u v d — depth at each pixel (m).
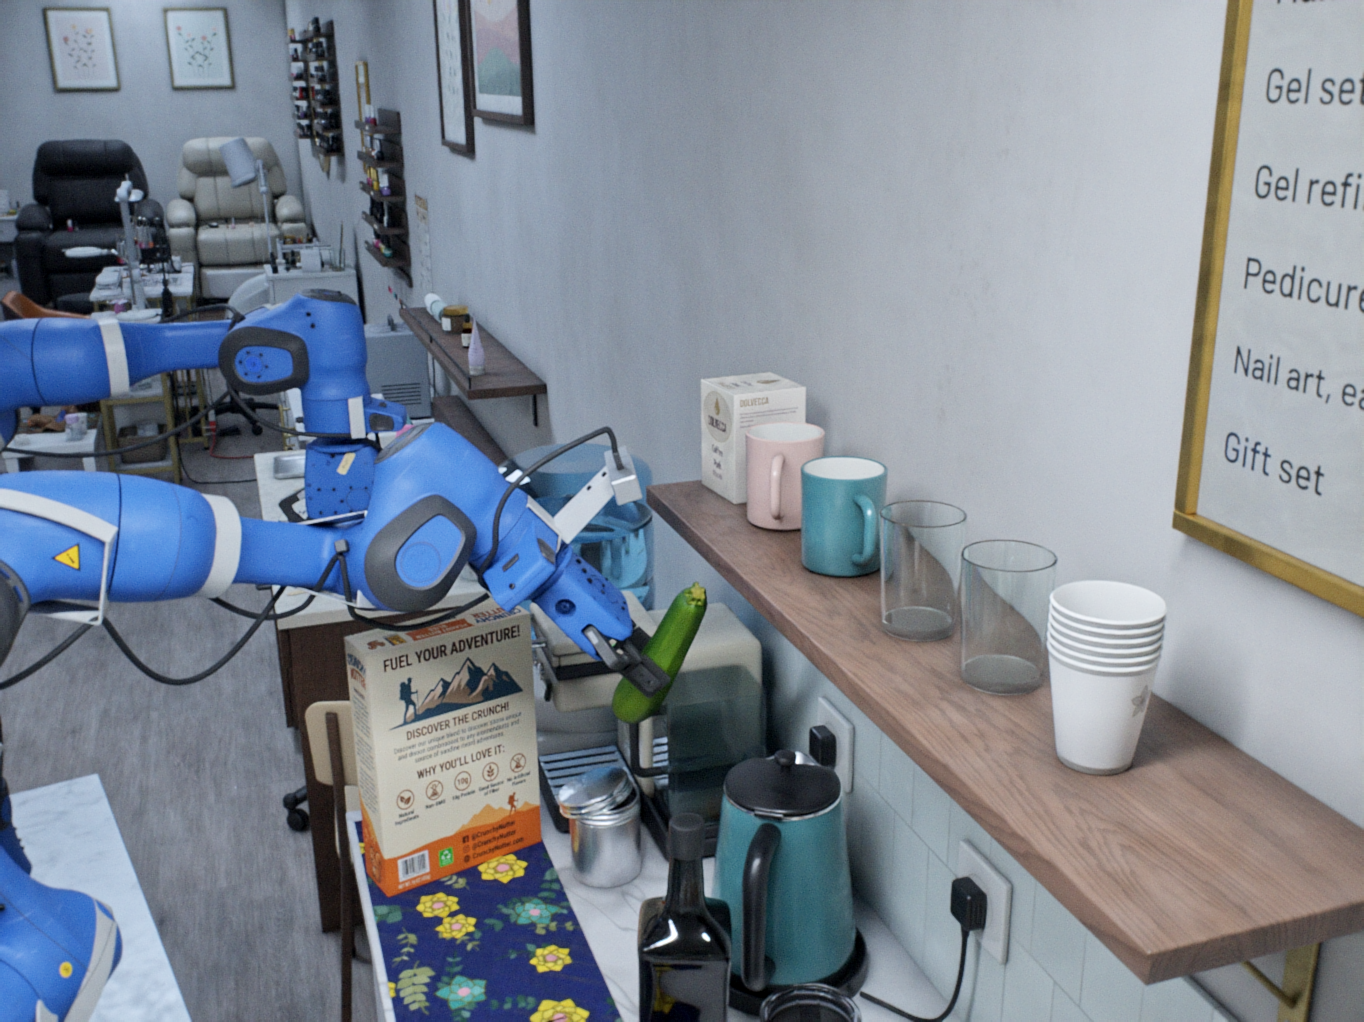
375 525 1.256
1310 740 0.867
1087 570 1.080
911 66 1.259
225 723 3.969
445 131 3.696
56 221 9.052
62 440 5.697
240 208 9.366
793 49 1.504
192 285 6.896
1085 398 1.057
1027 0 1.072
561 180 2.574
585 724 1.884
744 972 1.294
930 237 1.260
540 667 1.681
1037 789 0.876
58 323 1.673
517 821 1.642
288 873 3.222
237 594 4.951
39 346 1.651
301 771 3.692
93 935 1.182
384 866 1.552
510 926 1.509
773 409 1.442
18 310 6.769
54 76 9.406
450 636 1.523
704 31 1.762
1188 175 0.917
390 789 1.527
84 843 1.997
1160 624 0.859
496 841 1.632
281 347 1.674
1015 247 1.127
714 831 1.619
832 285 1.475
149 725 3.963
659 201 2.019
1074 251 1.049
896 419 1.366
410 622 1.554
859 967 1.400
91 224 9.156
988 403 1.195
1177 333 0.946
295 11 8.853
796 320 1.579
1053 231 1.073
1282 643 0.881
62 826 2.043
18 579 1.069
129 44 9.516
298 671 2.805
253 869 3.240
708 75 1.765
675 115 1.907
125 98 9.606
